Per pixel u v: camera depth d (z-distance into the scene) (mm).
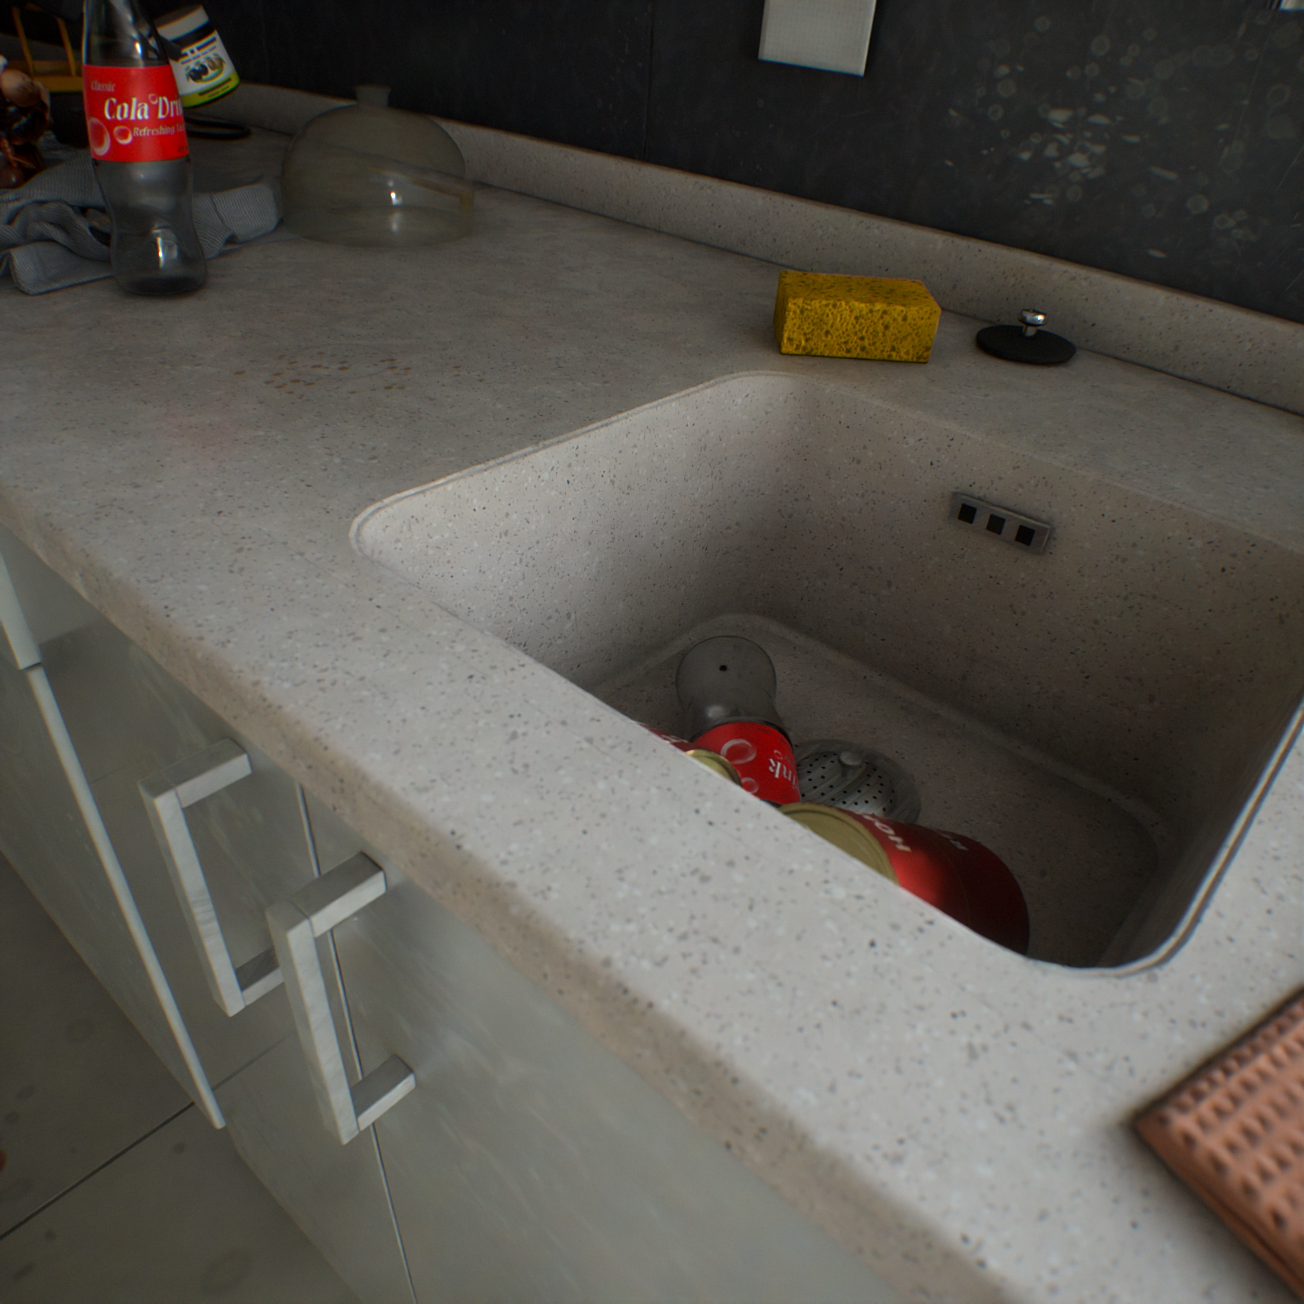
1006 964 251
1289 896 275
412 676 332
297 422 492
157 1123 1095
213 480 437
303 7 1069
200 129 1169
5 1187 1020
